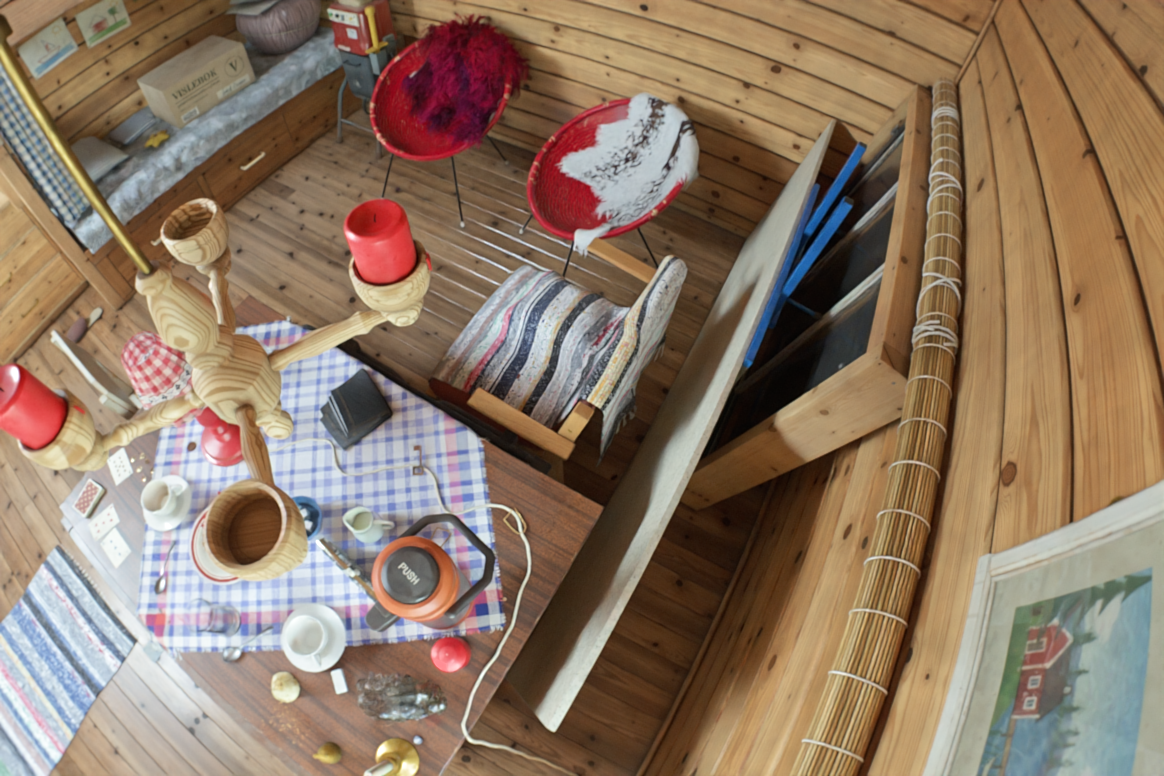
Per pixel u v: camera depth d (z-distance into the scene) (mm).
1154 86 457
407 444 1190
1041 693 334
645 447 1851
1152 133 454
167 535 1017
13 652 1312
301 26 2620
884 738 528
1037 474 517
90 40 1953
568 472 1946
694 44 2030
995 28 1301
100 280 2073
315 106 2854
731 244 2635
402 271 537
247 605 959
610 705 1508
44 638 1375
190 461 1121
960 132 1385
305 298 2322
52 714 1229
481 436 1382
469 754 1399
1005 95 1065
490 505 1120
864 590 667
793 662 932
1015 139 936
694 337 2305
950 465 748
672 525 1851
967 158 1238
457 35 2264
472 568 1048
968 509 637
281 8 2461
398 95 2474
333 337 584
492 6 2337
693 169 1880
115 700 1320
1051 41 839
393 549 794
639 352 1292
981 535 577
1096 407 453
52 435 411
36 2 1239
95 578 1547
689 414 1437
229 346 496
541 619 1630
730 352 1389
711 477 1626
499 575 1045
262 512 426
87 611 1469
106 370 1434
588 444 2011
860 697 559
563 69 2447
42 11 1279
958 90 1561
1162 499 295
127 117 2381
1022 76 977
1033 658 370
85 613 1463
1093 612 326
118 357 2088
